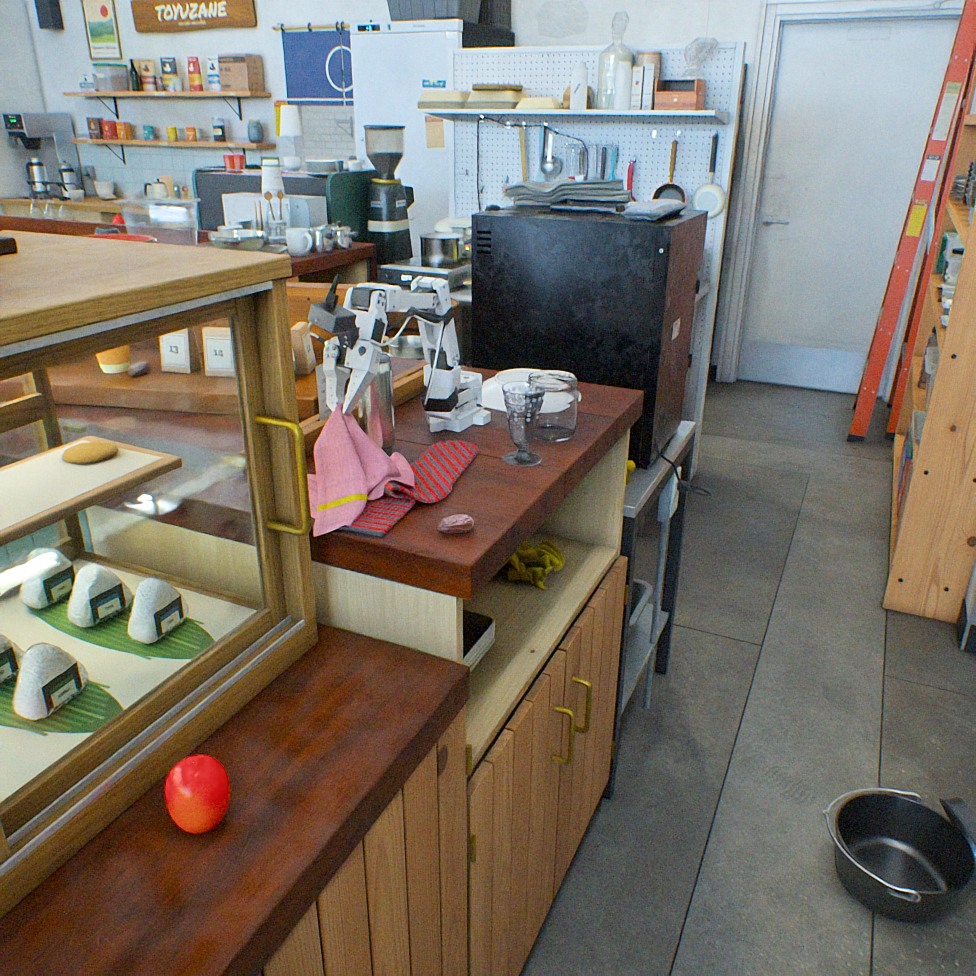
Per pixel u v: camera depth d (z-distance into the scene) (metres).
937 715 2.355
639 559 3.175
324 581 1.076
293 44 5.719
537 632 1.440
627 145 3.489
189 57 5.999
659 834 1.950
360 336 1.093
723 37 4.667
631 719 2.324
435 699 0.958
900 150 4.568
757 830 1.964
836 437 4.438
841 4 4.376
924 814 1.875
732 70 3.226
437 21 4.508
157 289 0.716
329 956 0.818
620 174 3.543
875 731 2.290
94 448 0.931
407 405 1.499
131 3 6.159
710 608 2.861
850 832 1.915
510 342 1.936
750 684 2.479
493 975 1.367
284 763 0.861
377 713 0.935
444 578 0.988
